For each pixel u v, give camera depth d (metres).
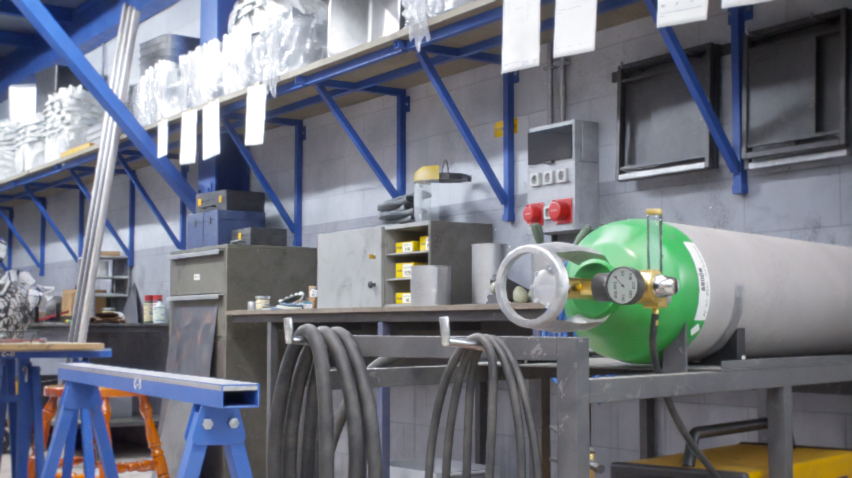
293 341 1.693
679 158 4.414
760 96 4.125
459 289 5.350
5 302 4.505
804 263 2.202
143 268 9.064
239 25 6.407
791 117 4.008
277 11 6.042
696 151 4.353
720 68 4.376
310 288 6.423
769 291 2.046
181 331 6.958
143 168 9.145
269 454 1.764
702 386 1.774
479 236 5.427
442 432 5.741
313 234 6.878
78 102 8.862
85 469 4.015
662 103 4.516
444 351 1.658
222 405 1.527
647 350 1.857
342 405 1.997
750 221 4.233
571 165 4.840
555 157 4.987
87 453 4.031
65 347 4.006
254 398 1.561
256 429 6.563
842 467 2.281
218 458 6.515
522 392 1.540
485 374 2.166
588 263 1.846
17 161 9.791
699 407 4.396
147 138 7.303
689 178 4.482
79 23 10.267
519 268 5.302
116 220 9.594
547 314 1.682
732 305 1.943
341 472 6.513
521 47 4.325
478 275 5.041
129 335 9.254
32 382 4.465
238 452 1.622
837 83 3.904
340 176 6.647
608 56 4.876
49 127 9.076
